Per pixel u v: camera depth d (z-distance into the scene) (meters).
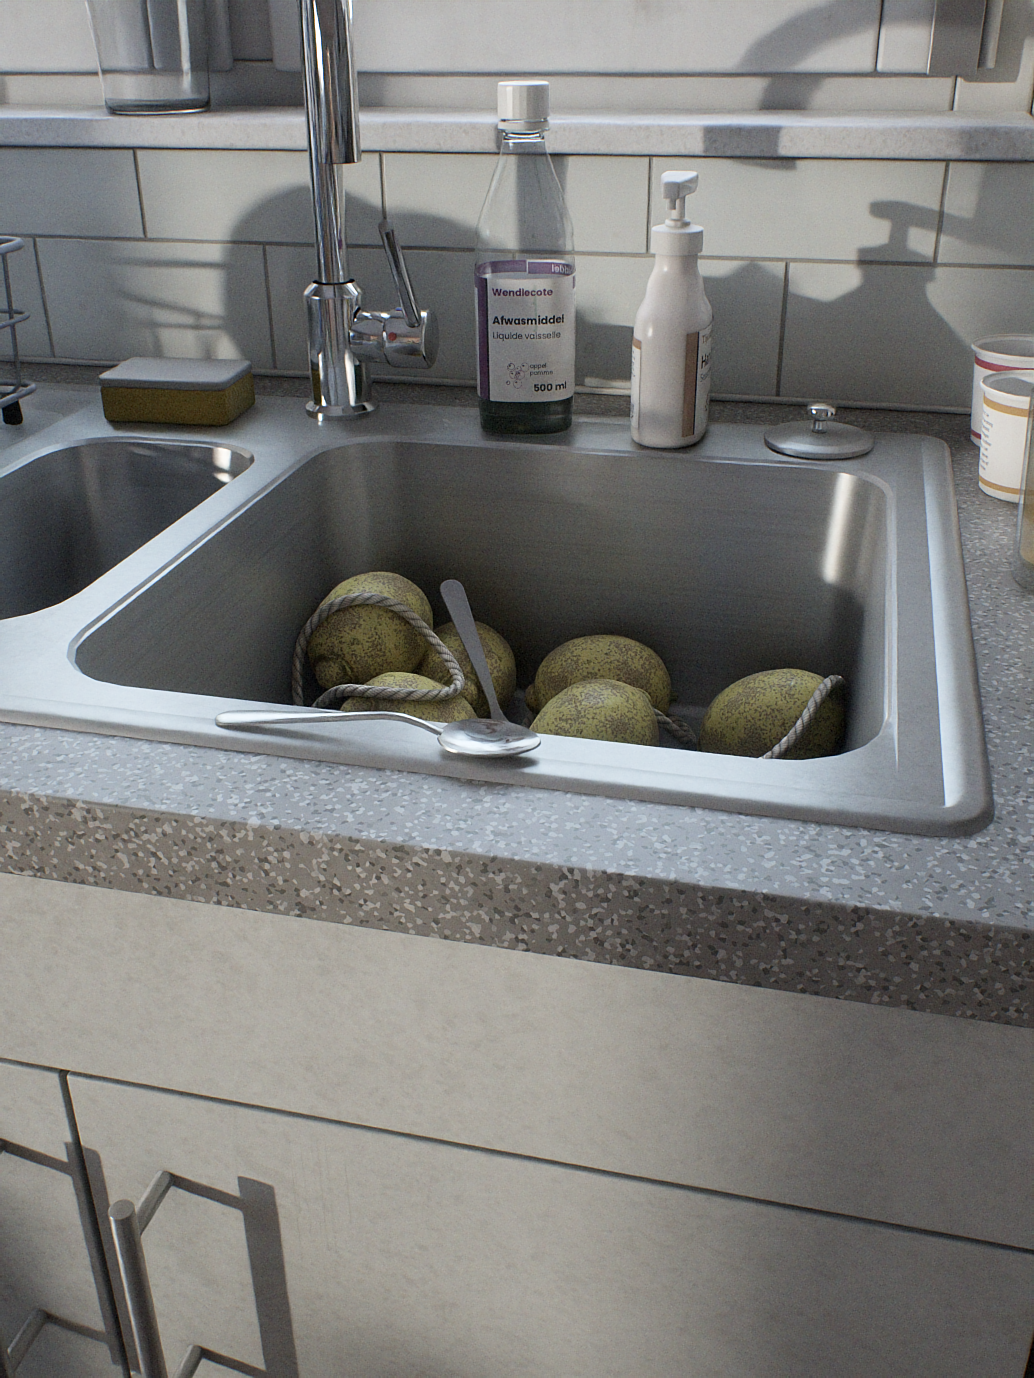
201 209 1.034
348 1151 0.614
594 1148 0.575
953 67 0.953
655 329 0.847
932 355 0.950
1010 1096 0.509
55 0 1.092
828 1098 0.531
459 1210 0.614
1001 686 0.582
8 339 1.126
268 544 0.829
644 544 0.903
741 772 0.515
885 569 0.706
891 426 0.934
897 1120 0.528
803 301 0.955
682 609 0.914
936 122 0.895
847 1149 0.541
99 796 0.508
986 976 0.441
